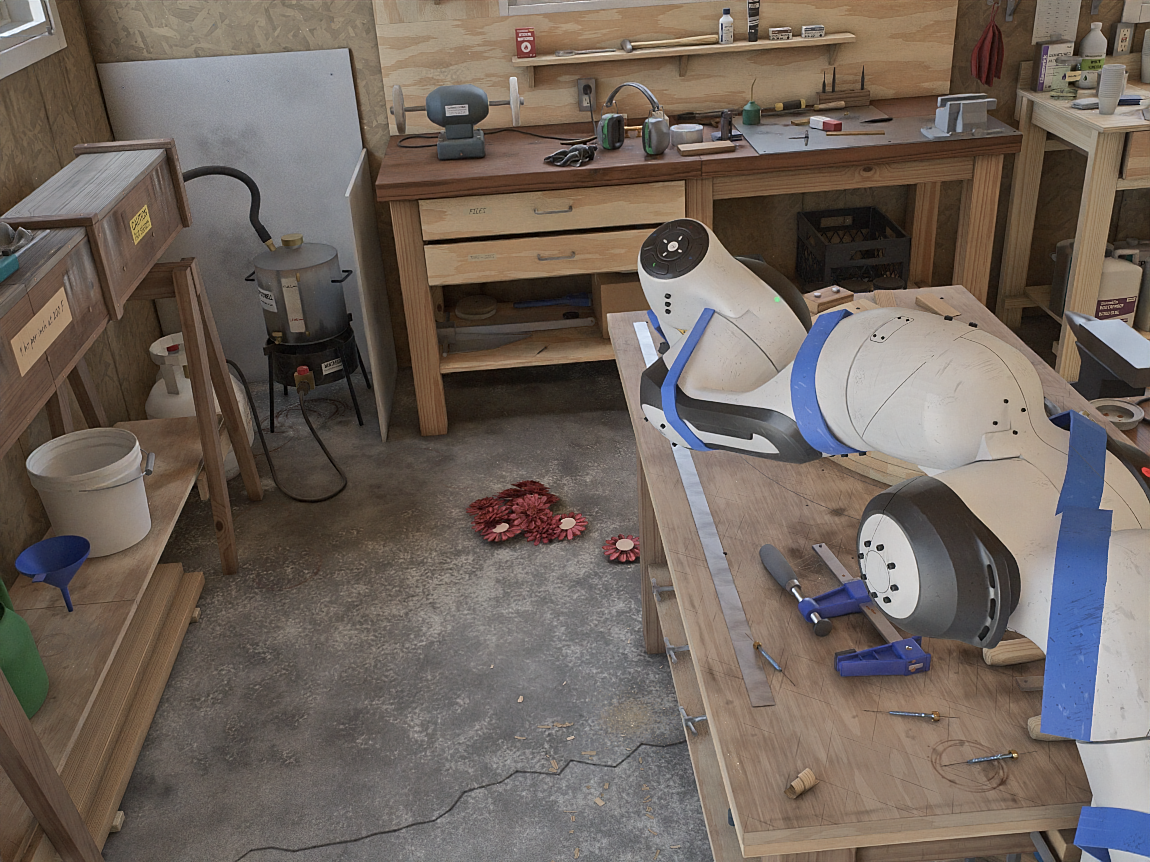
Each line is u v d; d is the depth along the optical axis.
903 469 1.790
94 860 2.128
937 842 1.306
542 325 4.028
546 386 4.238
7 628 2.220
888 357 0.805
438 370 3.823
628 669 2.778
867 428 0.830
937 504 0.711
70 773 2.444
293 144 4.026
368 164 4.078
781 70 4.032
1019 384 0.757
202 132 3.986
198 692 2.795
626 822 2.351
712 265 1.055
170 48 3.868
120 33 3.836
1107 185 3.688
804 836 1.216
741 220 4.285
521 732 2.604
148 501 2.997
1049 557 0.686
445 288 4.323
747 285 1.058
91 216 2.583
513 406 4.104
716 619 1.535
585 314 4.187
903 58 4.044
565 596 3.059
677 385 1.044
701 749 2.149
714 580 1.612
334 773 2.523
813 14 3.954
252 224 3.845
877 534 0.732
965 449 0.763
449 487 3.612
